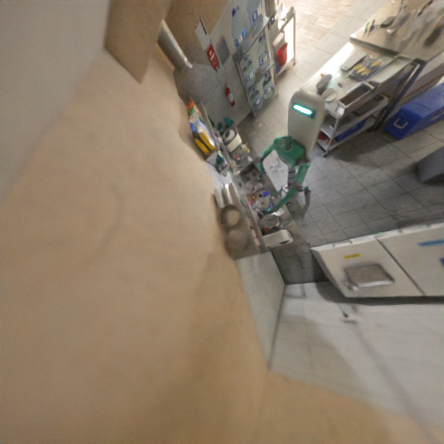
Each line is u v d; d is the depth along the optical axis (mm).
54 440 200
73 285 283
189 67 1642
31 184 296
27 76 237
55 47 300
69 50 371
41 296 245
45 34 255
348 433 434
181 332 430
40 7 225
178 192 772
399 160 1599
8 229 247
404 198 1523
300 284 2027
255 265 1354
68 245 303
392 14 1298
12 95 215
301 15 2951
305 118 938
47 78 300
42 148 340
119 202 448
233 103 3111
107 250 361
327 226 1963
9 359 199
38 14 225
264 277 1430
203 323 517
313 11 2762
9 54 190
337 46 2315
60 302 259
